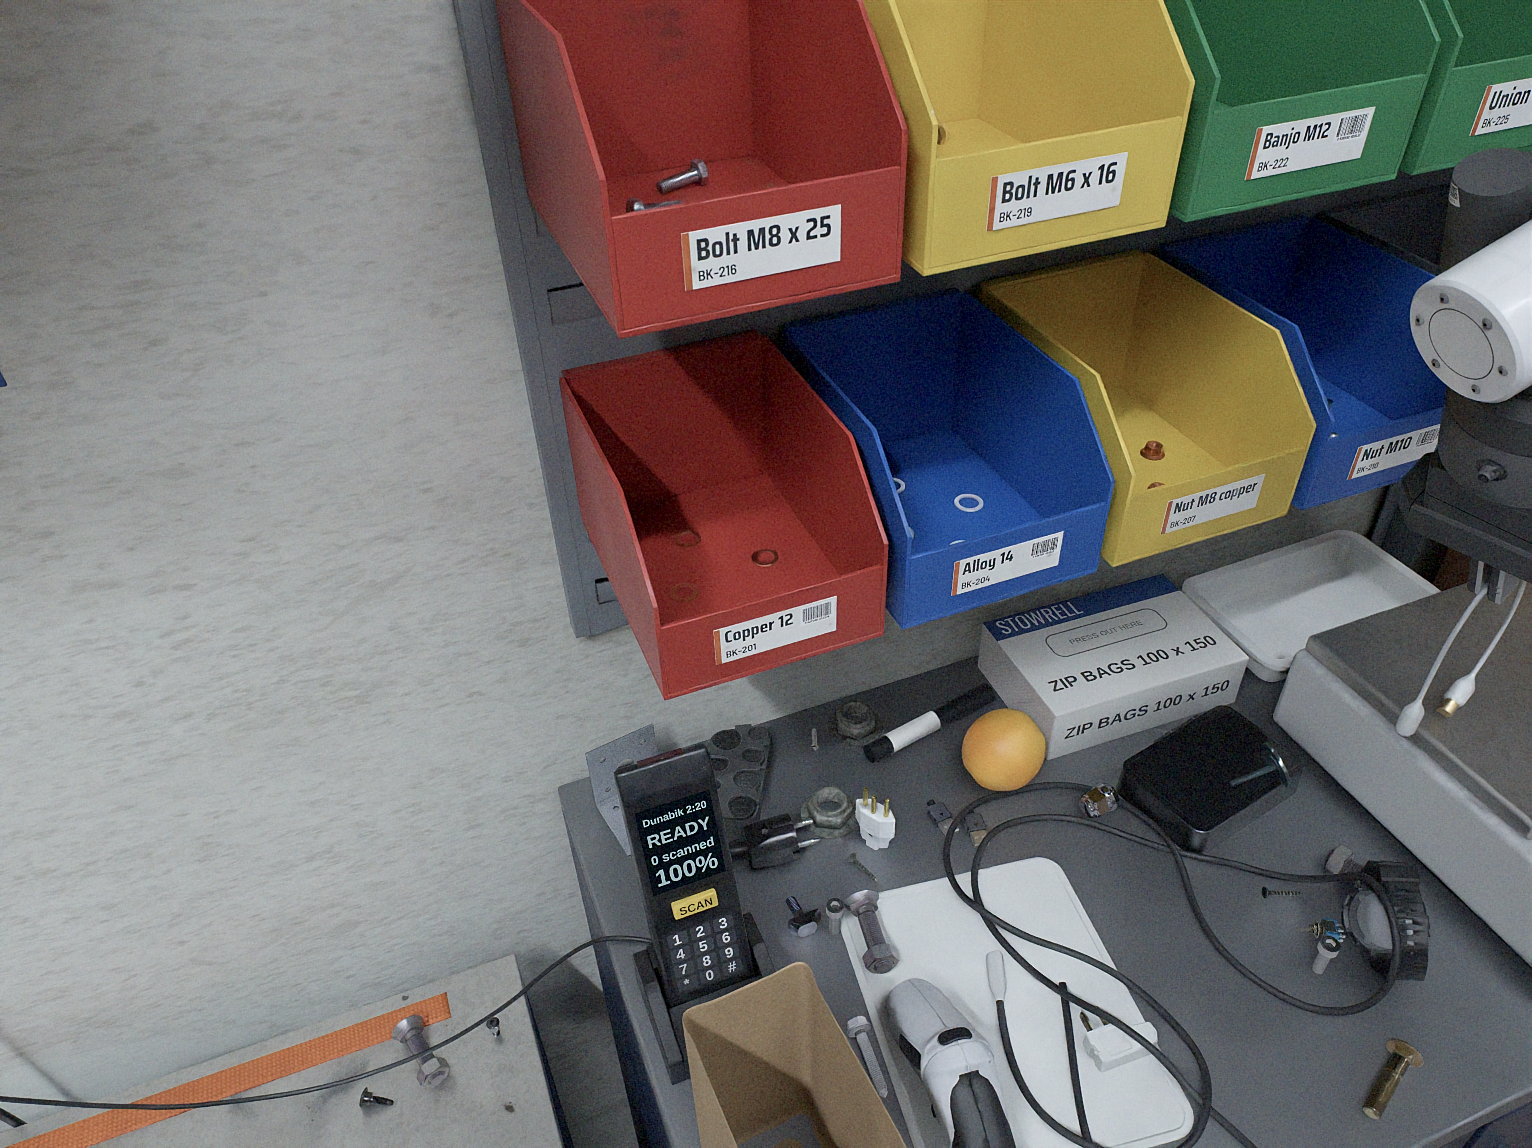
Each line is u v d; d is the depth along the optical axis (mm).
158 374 641
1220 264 854
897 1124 715
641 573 601
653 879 720
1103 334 852
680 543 746
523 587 824
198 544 710
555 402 725
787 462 756
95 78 549
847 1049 587
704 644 625
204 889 880
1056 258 806
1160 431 836
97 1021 921
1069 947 807
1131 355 866
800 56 568
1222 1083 728
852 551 682
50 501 660
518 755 922
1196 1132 696
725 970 757
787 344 740
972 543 658
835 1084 636
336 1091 898
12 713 731
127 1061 962
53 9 527
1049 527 675
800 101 582
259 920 922
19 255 581
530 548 806
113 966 892
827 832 892
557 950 1095
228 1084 904
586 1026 1191
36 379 618
